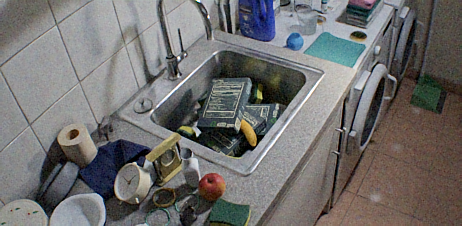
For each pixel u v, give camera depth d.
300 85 1.370
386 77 1.824
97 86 1.179
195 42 1.531
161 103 1.288
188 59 1.447
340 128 1.564
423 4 2.242
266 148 1.099
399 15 1.793
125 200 0.956
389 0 1.764
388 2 1.750
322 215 1.934
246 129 1.240
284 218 1.275
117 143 1.129
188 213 0.914
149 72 1.370
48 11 0.935
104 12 1.106
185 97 1.387
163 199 1.007
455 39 2.248
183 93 1.372
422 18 2.307
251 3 1.479
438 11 2.207
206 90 1.481
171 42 1.420
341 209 1.946
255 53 1.434
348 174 2.012
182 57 1.361
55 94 1.045
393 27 1.813
